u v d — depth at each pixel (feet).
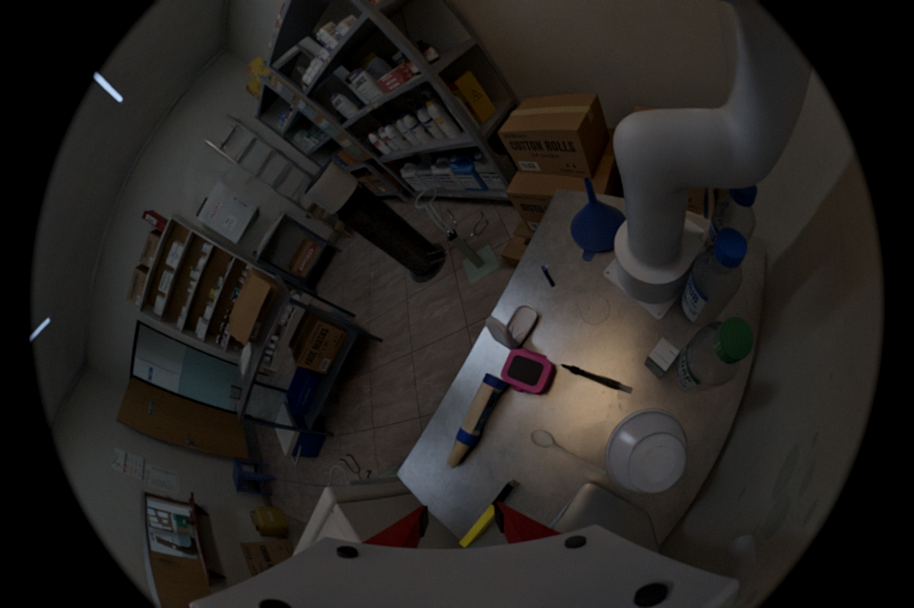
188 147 4.555
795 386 0.315
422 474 1.441
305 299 9.215
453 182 5.559
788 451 0.223
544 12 1.889
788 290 0.502
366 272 7.543
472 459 1.325
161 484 3.011
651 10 1.025
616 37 1.732
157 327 5.397
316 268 10.001
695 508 0.610
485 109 3.729
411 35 3.111
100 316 3.050
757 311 0.716
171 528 4.682
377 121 6.563
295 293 9.006
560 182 3.107
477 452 1.329
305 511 5.162
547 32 2.217
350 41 2.458
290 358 8.652
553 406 1.220
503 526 0.398
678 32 1.065
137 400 4.067
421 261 5.510
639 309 1.148
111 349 3.570
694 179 0.489
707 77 1.327
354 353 6.344
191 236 5.555
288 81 3.592
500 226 5.287
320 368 5.364
